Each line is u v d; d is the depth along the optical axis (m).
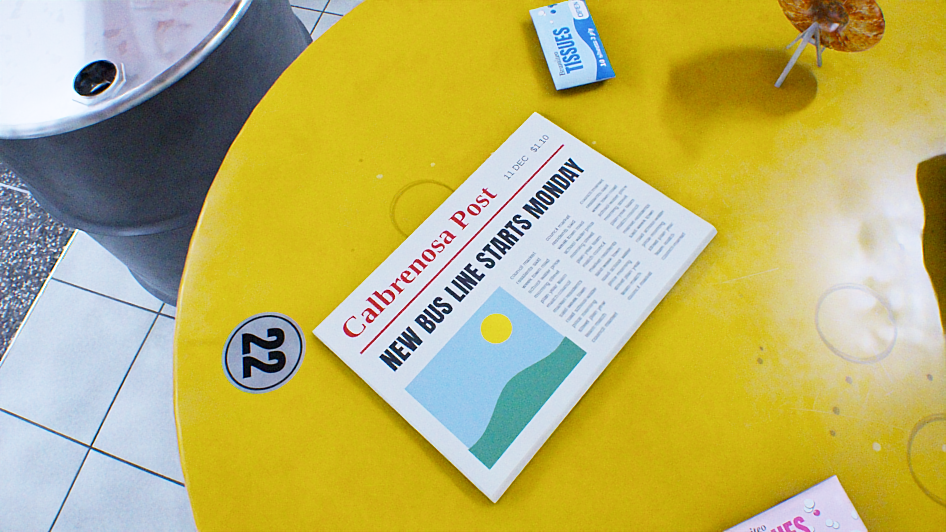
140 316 1.378
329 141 0.615
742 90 0.611
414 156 0.602
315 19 1.713
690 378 0.499
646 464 0.474
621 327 0.510
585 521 0.460
